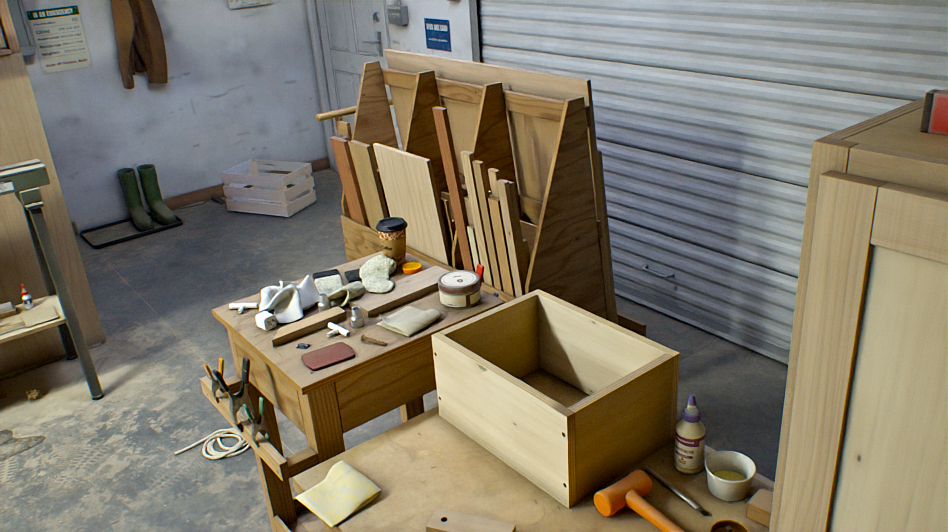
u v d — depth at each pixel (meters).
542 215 2.530
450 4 4.249
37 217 2.985
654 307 3.584
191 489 2.637
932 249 0.693
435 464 1.549
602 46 3.437
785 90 2.804
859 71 2.584
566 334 1.722
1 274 3.297
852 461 0.834
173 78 5.126
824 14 2.611
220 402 1.838
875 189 0.718
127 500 2.604
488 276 2.732
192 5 5.070
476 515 1.409
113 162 5.039
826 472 0.857
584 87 2.524
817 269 0.791
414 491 1.479
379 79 3.414
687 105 3.158
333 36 5.381
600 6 3.370
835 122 2.686
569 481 1.386
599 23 3.403
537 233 2.546
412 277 1.984
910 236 0.706
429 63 3.163
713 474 1.448
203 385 1.924
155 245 4.757
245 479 2.668
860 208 0.735
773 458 2.591
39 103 4.679
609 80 3.452
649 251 3.543
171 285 4.195
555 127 2.691
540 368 1.849
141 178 5.039
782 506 0.922
